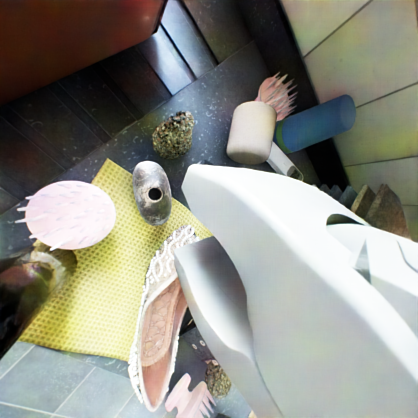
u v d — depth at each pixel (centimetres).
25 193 18.8
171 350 24.4
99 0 13.8
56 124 19.1
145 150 23.8
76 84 19.7
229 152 26.5
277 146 32.5
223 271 10.5
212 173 6.8
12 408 85.3
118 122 22.0
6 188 18.1
